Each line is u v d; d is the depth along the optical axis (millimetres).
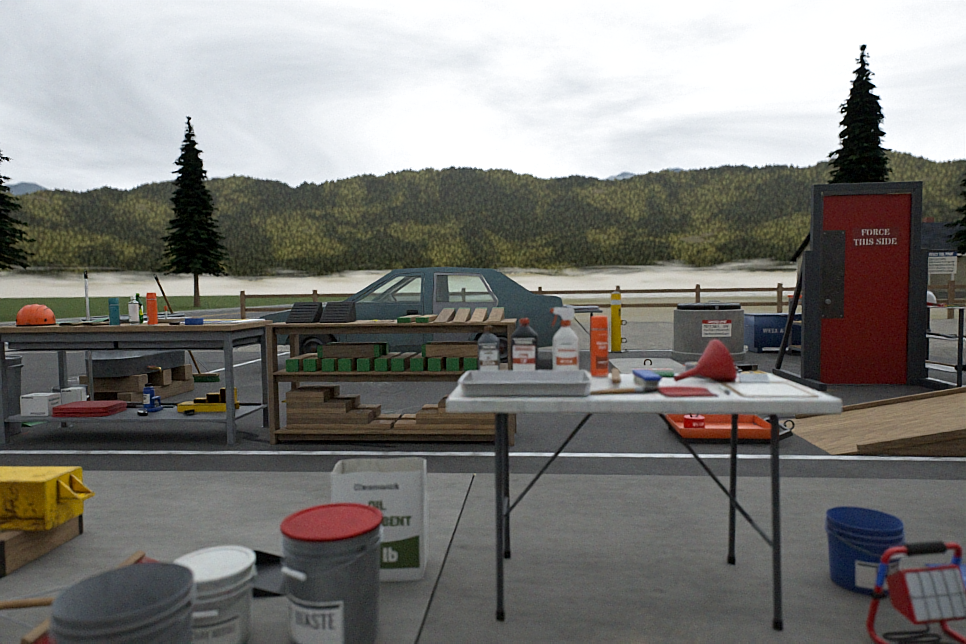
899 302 6773
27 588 2384
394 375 4459
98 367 6028
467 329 4398
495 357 2446
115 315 4565
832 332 6846
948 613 1862
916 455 4030
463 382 2024
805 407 1918
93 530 2948
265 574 2445
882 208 6732
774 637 1973
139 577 1708
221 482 3649
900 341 6795
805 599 2208
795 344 10149
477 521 2972
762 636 1978
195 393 6899
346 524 1940
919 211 6680
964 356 9396
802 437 4527
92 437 4859
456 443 4480
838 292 6815
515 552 2618
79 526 2893
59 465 4080
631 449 4251
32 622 2137
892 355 6810
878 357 6823
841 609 2140
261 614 2152
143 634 1458
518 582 2352
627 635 1989
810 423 4828
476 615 2120
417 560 2375
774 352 10279
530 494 3350
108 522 3047
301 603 1866
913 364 6774
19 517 2689
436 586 2355
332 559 1835
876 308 6795
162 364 6525
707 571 2426
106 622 1427
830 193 6741
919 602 1857
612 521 2950
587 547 2659
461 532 2840
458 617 2109
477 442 4500
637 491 3378
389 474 2355
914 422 4401
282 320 8553
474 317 4494
